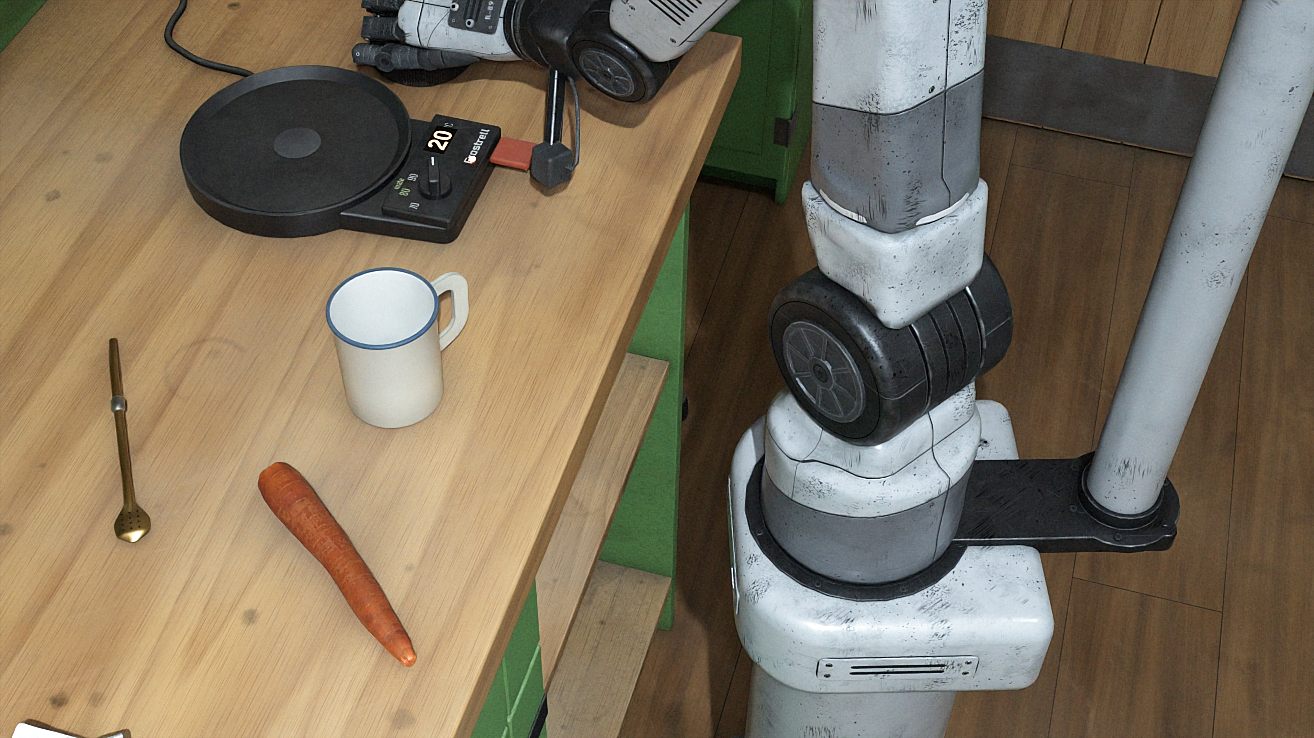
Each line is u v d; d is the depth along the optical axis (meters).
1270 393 2.354
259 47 1.395
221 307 1.196
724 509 2.205
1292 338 2.425
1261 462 2.271
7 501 1.079
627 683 1.894
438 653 1.009
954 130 0.948
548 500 1.087
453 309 1.139
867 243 0.977
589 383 1.154
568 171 1.203
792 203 2.599
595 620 1.949
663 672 2.040
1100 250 2.540
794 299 1.044
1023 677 1.199
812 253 2.526
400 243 1.242
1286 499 2.229
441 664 1.004
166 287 1.209
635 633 1.938
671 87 1.367
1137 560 2.160
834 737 1.315
